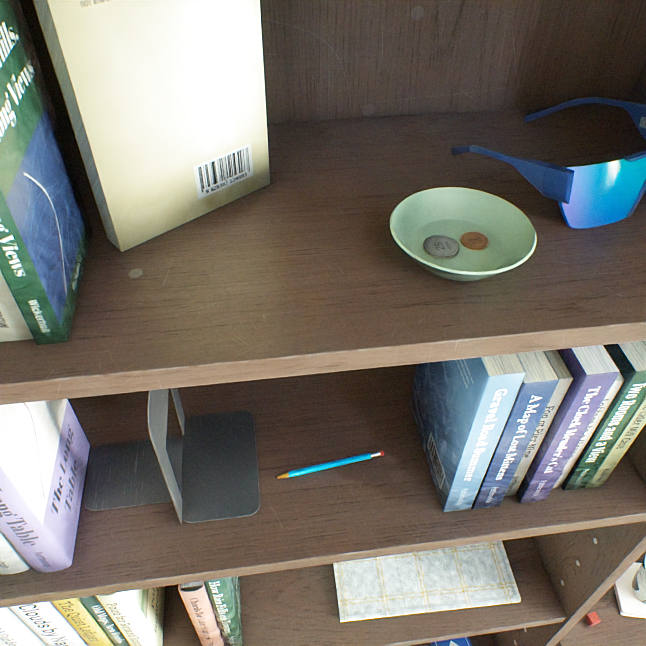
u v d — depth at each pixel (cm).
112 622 65.4
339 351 34.0
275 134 51.7
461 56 51.4
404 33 49.4
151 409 46.2
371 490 58.7
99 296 36.9
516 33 50.7
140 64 33.7
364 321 35.7
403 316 36.0
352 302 36.8
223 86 38.3
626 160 39.7
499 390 43.8
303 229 42.0
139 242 40.5
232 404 65.8
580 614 77.4
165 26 33.5
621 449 54.2
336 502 57.7
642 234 42.1
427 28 49.4
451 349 35.2
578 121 54.1
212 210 43.5
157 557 53.7
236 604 72.1
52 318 32.7
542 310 36.5
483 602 79.8
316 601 80.0
